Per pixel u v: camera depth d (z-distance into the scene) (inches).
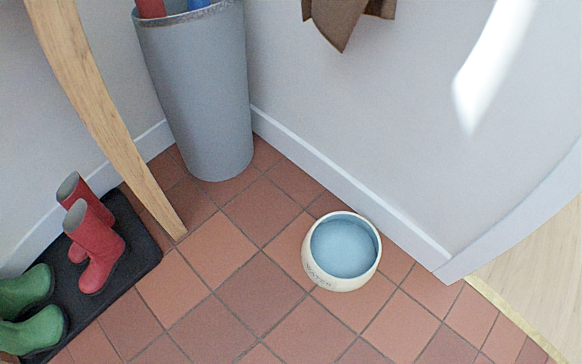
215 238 26.77
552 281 23.59
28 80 14.24
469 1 9.83
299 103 25.52
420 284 24.69
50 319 17.73
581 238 26.70
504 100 11.76
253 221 27.98
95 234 19.48
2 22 8.78
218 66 19.31
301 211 28.90
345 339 21.91
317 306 23.58
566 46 7.04
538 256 25.71
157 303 22.70
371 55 16.74
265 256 26.05
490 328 21.62
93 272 21.64
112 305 21.91
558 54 7.68
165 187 29.68
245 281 24.61
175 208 28.33
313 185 30.55
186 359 20.09
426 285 24.61
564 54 7.38
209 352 20.70
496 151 13.93
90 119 12.35
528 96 10.42
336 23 12.43
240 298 23.70
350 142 23.87
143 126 28.47
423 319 22.72
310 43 19.74
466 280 24.59
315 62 20.74
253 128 33.89
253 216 28.28
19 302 17.49
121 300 22.35
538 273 24.44
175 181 30.17
